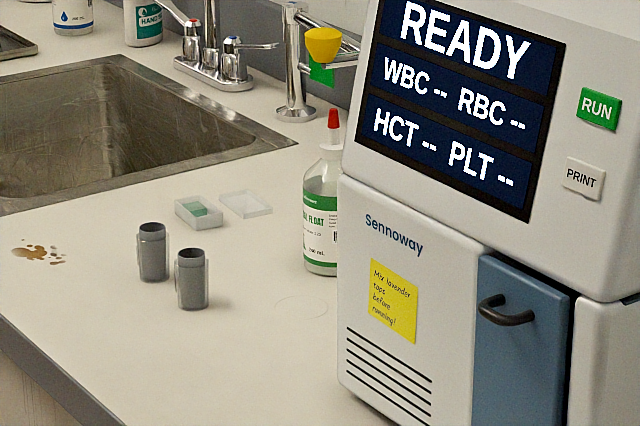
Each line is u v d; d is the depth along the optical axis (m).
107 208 1.653
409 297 1.149
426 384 1.158
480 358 1.083
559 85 0.996
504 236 1.043
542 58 1.006
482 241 1.064
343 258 1.214
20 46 2.211
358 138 1.170
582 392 1.007
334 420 1.236
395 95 1.132
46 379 1.350
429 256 1.116
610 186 0.963
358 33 1.926
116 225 1.609
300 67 1.888
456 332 1.110
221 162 1.779
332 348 1.351
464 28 1.067
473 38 1.060
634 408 1.025
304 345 1.357
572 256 0.992
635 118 0.945
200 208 1.647
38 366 1.359
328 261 1.480
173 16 2.128
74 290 1.463
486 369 1.080
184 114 2.001
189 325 1.394
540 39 1.008
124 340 1.367
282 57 2.051
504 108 1.037
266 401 1.265
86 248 1.554
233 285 1.472
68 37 2.268
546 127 1.006
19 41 2.226
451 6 1.078
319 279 1.484
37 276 1.492
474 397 1.099
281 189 1.703
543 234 1.013
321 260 1.481
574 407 1.018
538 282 1.018
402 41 1.122
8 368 1.498
